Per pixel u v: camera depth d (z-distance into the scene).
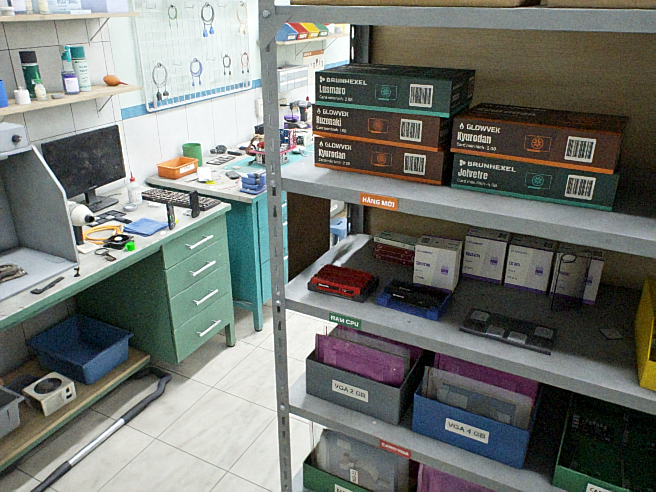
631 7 0.831
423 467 1.402
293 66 4.159
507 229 0.990
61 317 2.847
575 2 0.865
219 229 2.761
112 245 2.284
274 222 1.232
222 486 2.224
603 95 1.248
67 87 2.459
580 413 1.404
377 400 1.365
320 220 1.515
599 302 1.292
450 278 1.309
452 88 1.054
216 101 3.602
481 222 1.008
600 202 1.002
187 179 3.143
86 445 2.378
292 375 2.873
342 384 1.400
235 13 3.598
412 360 1.435
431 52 1.391
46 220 2.132
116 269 2.223
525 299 1.303
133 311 2.690
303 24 4.170
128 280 2.618
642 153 1.254
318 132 1.231
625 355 1.102
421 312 1.241
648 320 1.047
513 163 1.047
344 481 1.518
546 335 1.151
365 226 1.673
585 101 1.269
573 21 0.824
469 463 1.258
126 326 2.764
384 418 1.376
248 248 3.089
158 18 3.031
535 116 1.087
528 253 1.302
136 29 2.885
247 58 3.705
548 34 1.254
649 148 1.244
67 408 2.388
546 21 0.840
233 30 3.614
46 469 2.300
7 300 1.899
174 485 2.228
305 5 1.027
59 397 2.376
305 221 1.437
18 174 2.106
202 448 2.409
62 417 2.341
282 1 4.040
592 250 1.284
